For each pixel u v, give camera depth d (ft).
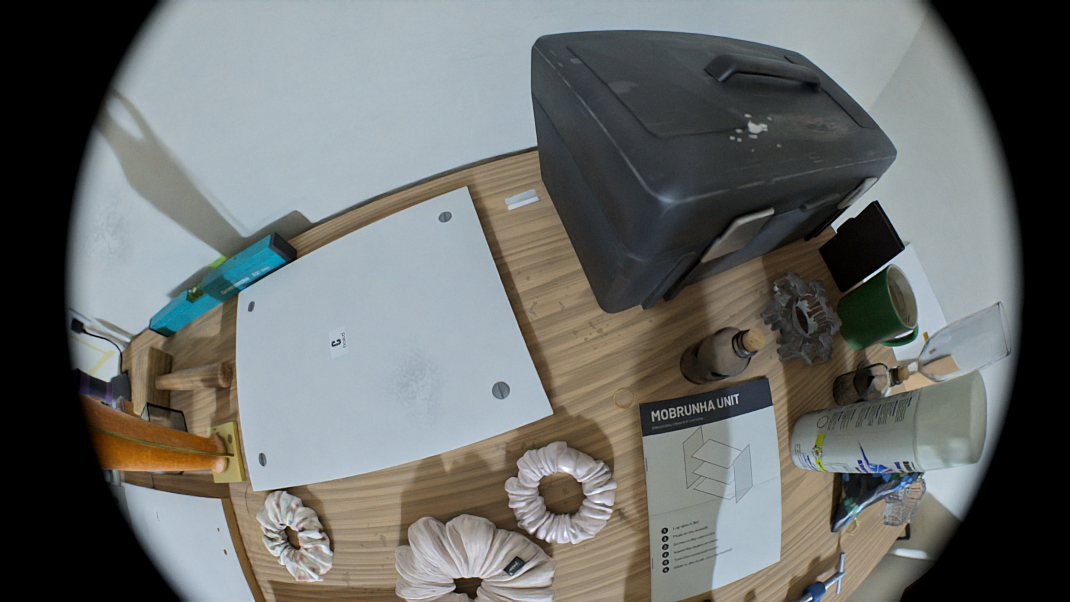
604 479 0.706
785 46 1.001
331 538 0.641
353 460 0.717
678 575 0.601
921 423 0.278
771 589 0.520
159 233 0.674
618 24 0.865
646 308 0.924
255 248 0.913
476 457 0.788
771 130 0.499
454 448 0.747
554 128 0.747
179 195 0.644
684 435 0.790
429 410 0.788
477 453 0.793
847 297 0.875
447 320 0.897
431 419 0.778
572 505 0.728
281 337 0.870
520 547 0.603
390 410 0.785
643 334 0.930
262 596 0.446
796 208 0.627
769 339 0.904
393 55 0.740
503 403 0.798
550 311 0.967
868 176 0.630
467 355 0.854
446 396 0.806
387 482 0.745
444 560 0.572
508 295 0.991
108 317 0.626
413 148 1.109
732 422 0.794
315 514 0.664
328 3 0.488
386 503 0.716
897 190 1.611
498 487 0.752
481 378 0.827
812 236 1.005
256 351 0.845
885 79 1.197
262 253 0.917
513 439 0.810
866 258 0.794
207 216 0.816
